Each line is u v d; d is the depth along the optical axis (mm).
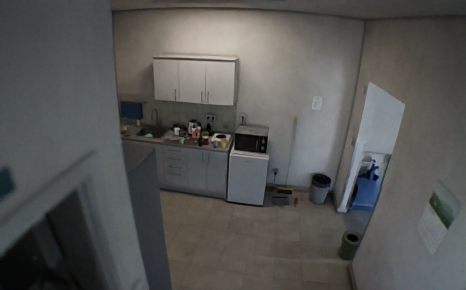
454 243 1182
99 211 1012
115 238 1147
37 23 612
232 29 3643
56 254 1440
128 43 4020
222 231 3489
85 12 800
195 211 3858
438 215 1400
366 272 2357
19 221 610
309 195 4297
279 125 4063
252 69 3814
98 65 929
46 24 646
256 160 3690
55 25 681
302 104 3863
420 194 1674
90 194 964
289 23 3454
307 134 4025
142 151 1646
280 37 3555
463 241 1107
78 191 955
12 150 593
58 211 1335
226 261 3007
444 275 1194
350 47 3399
